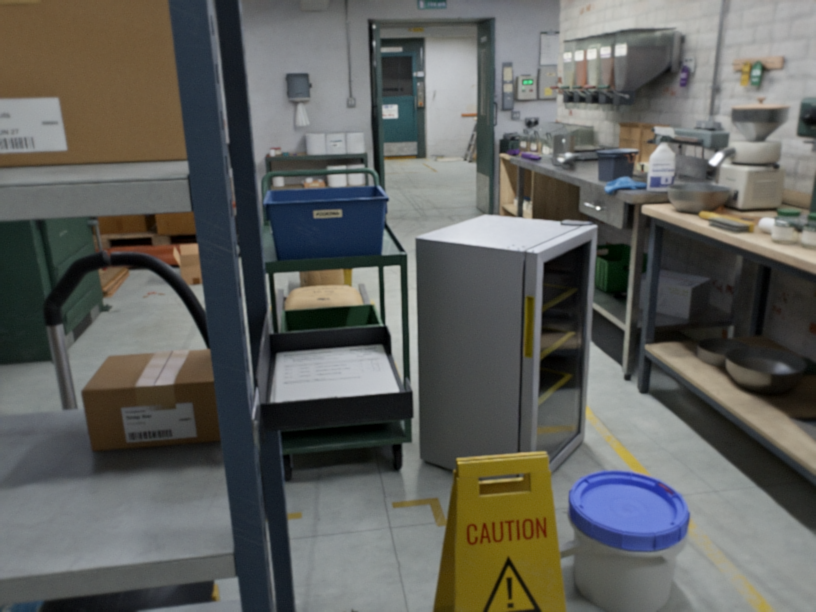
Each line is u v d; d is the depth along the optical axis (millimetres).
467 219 7261
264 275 982
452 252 2228
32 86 664
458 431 2412
